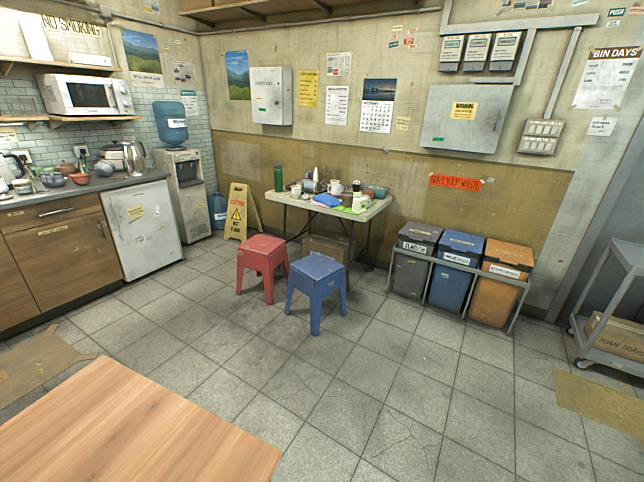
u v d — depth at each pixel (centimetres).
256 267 213.4
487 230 214.7
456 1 177.3
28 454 45.3
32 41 183.5
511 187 197.1
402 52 202.0
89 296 217.2
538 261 204.6
